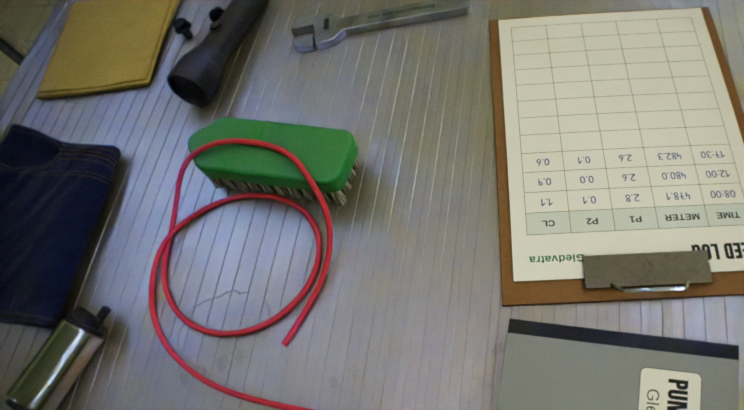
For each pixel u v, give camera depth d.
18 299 0.435
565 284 0.393
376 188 0.451
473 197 0.436
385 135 0.472
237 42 0.530
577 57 0.477
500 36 0.499
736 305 0.373
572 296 0.389
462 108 0.474
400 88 0.493
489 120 0.464
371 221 0.439
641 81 0.457
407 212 0.437
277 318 0.410
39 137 0.503
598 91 0.458
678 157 0.422
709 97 0.442
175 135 0.510
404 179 0.452
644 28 0.482
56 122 0.546
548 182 0.428
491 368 0.378
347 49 0.525
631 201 0.412
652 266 0.387
